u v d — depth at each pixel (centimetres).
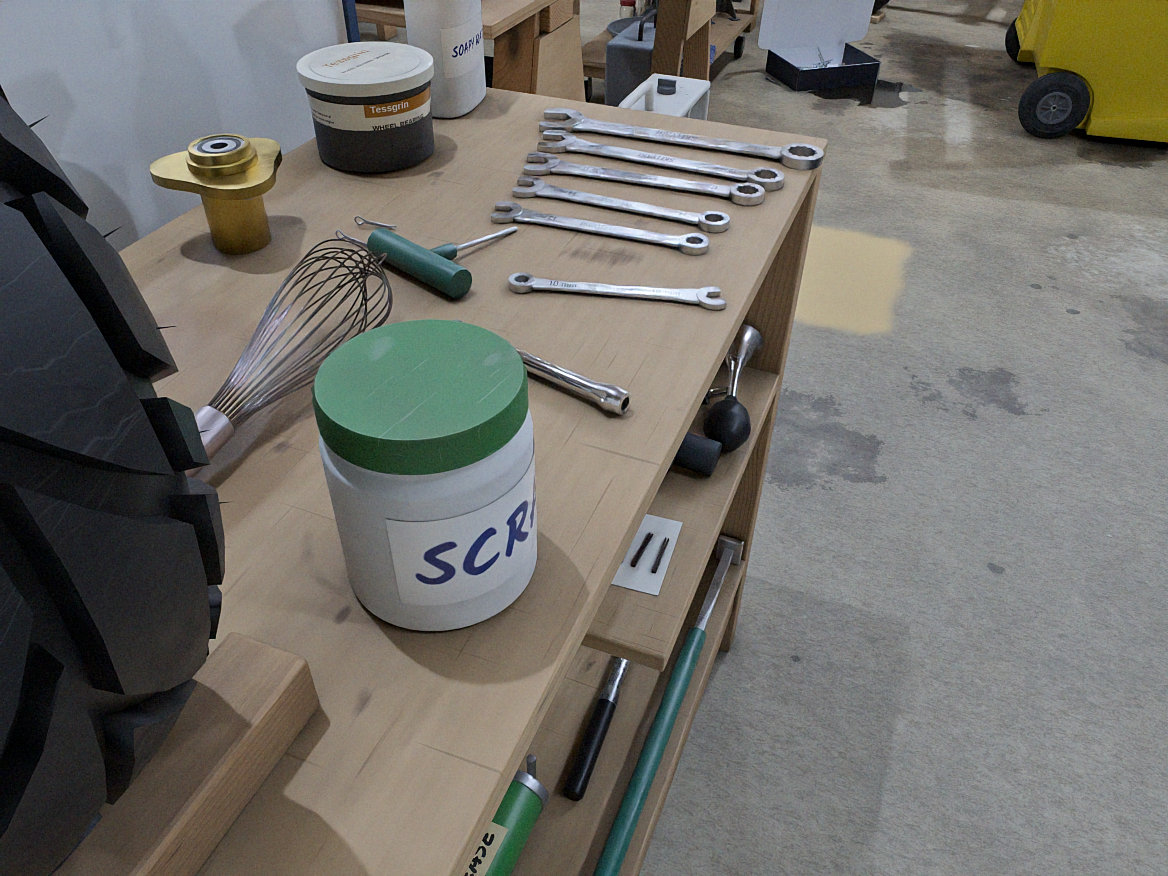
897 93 318.4
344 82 72.6
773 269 91.8
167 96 87.1
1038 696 125.9
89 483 19.7
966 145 282.1
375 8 119.4
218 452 49.4
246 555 43.5
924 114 302.8
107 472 20.2
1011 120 299.5
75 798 21.5
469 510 35.8
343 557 43.5
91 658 20.6
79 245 19.0
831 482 159.8
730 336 60.3
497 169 79.3
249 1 93.9
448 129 86.4
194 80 89.7
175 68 87.2
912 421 173.6
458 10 83.0
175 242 68.1
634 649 70.3
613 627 71.7
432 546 36.3
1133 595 140.4
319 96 74.7
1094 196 254.0
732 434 85.5
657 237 68.6
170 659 23.2
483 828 34.4
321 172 78.3
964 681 127.7
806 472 161.8
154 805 30.4
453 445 33.8
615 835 86.2
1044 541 149.2
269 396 53.4
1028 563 145.4
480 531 36.8
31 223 18.6
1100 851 109.0
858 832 110.5
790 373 185.5
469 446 34.1
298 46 102.5
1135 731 121.8
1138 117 276.3
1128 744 120.3
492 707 37.2
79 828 23.1
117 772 25.0
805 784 115.3
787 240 89.4
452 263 61.8
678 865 107.1
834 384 182.7
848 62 339.1
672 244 67.9
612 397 51.5
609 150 81.6
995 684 127.4
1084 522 152.8
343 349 37.7
